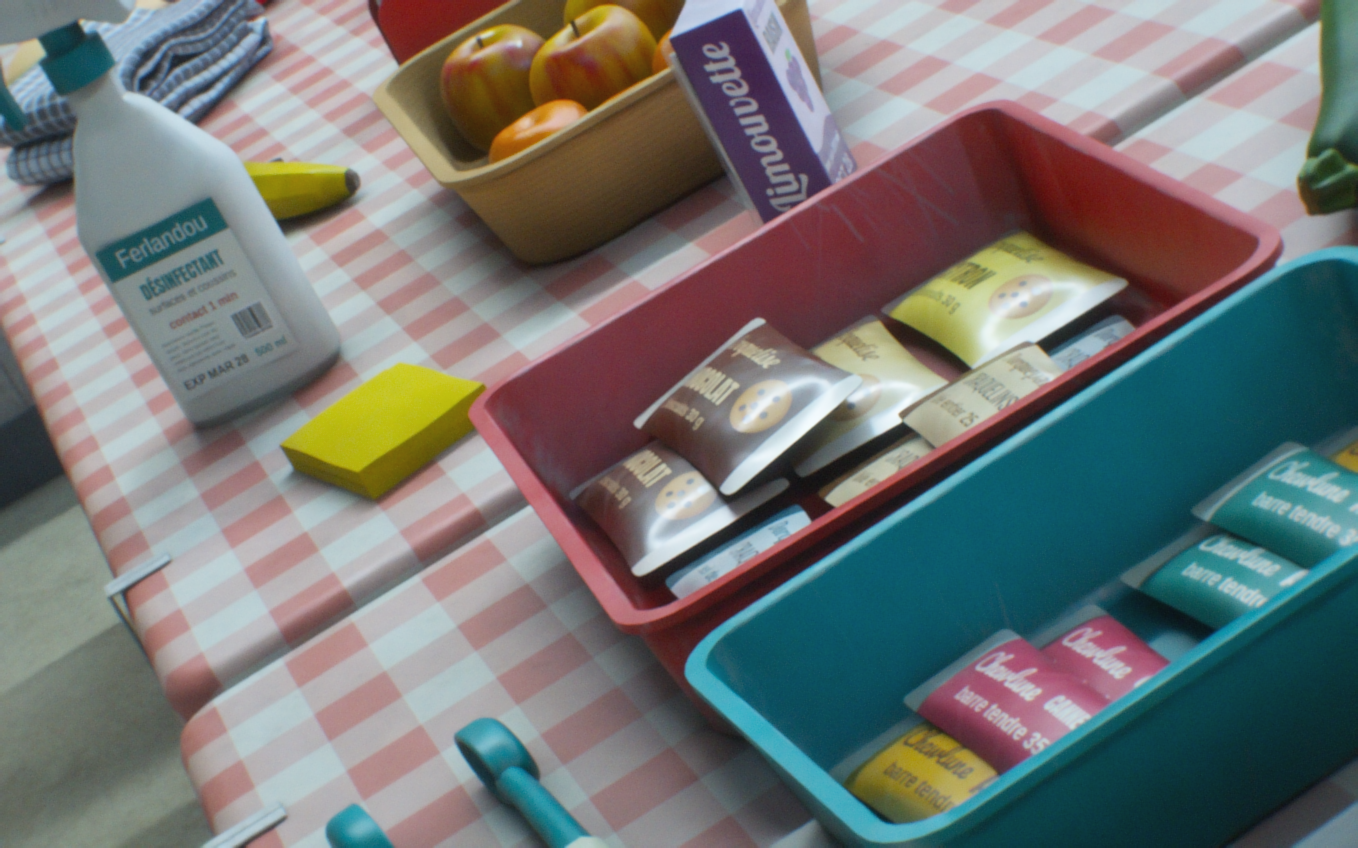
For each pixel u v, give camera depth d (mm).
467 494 1341
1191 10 1437
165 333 1569
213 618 1357
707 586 992
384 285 1668
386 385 1451
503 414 1248
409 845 1077
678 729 1056
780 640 961
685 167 1540
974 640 976
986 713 907
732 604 996
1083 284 1172
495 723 1066
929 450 1102
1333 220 1161
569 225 1535
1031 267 1193
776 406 1160
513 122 1718
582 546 1068
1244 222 1039
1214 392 988
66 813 3293
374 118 1999
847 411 1167
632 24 1653
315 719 1209
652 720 1071
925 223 1271
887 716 972
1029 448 975
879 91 1552
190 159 1544
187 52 2240
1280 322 991
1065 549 981
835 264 1267
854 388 1147
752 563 991
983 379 1108
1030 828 812
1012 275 1193
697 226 1505
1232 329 987
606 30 1642
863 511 993
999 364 1118
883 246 1269
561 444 1258
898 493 994
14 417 4333
